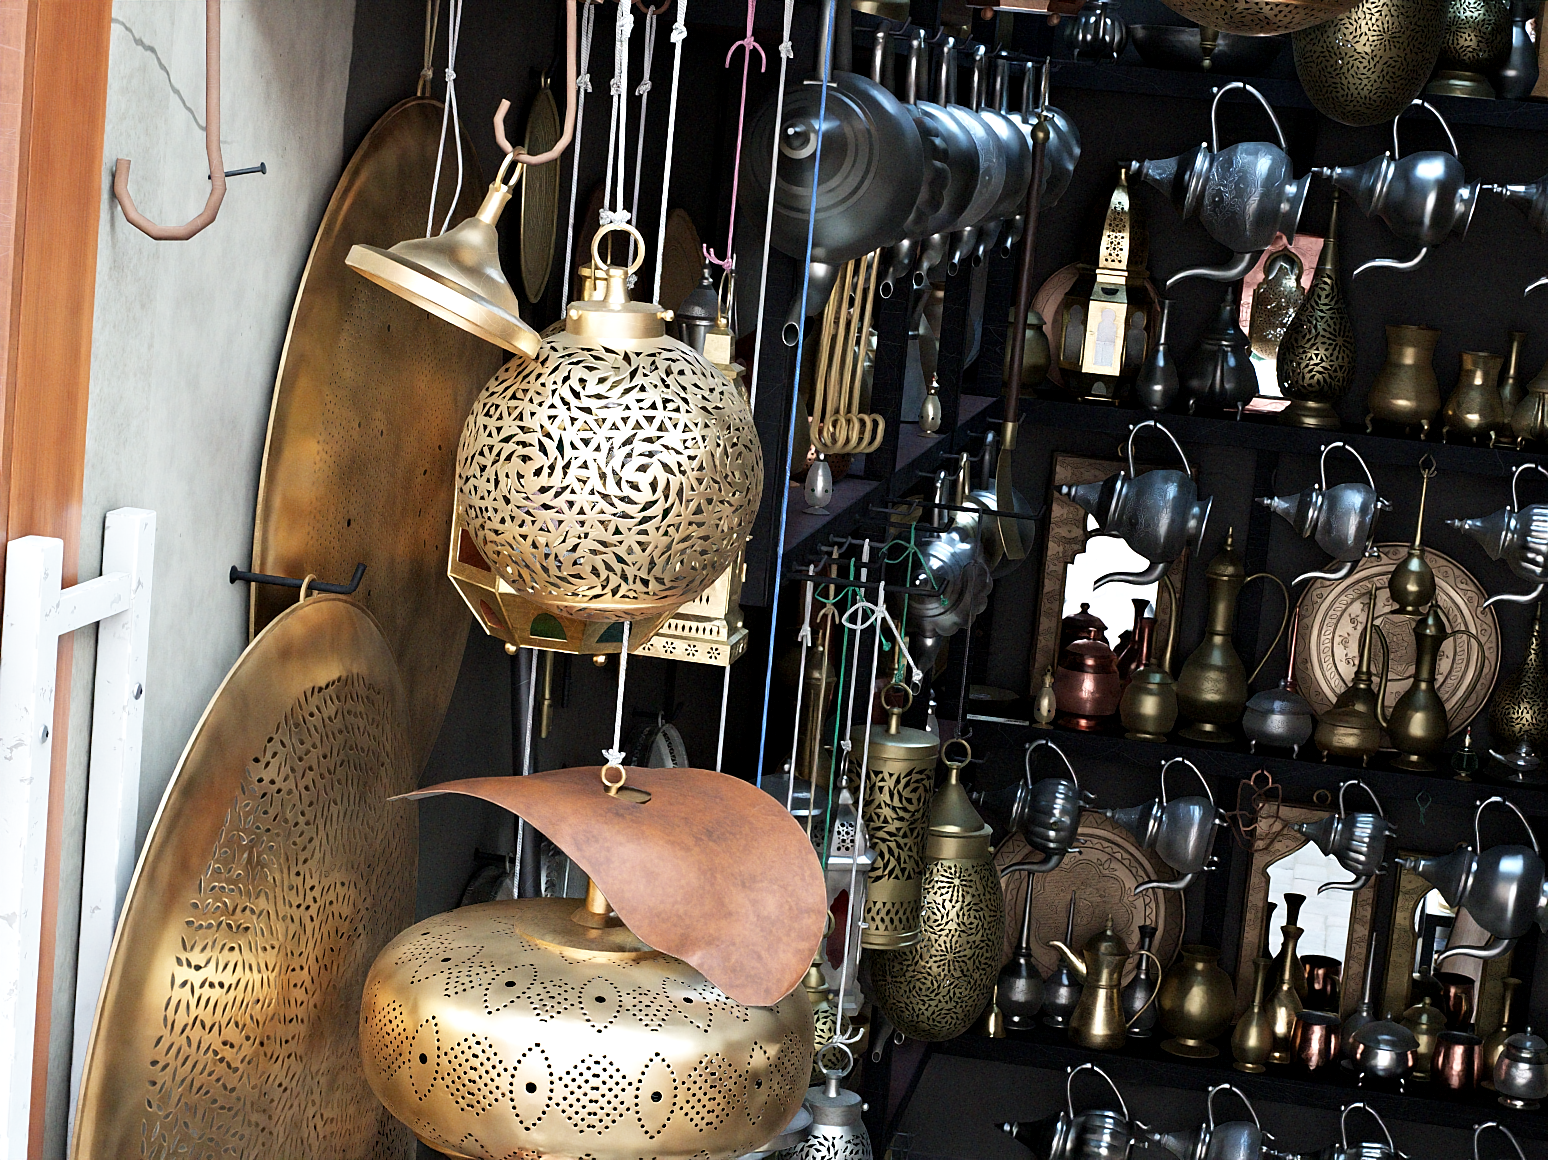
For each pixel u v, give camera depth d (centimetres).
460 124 229.1
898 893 307.6
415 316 214.4
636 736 318.9
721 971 194.1
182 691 189.8
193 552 188.9
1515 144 442.1
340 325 203.1
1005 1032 452.0
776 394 259.0
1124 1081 470.1
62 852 174.0
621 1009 190.0
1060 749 439.0
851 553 463.4
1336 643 453.1
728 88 329.6
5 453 159.8
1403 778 433.8
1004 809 439.0
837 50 248.8
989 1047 449.3
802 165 234.9
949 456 370.1
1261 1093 443.2
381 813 207.0
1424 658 438.7
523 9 247.9
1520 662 443.4
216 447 190.6
